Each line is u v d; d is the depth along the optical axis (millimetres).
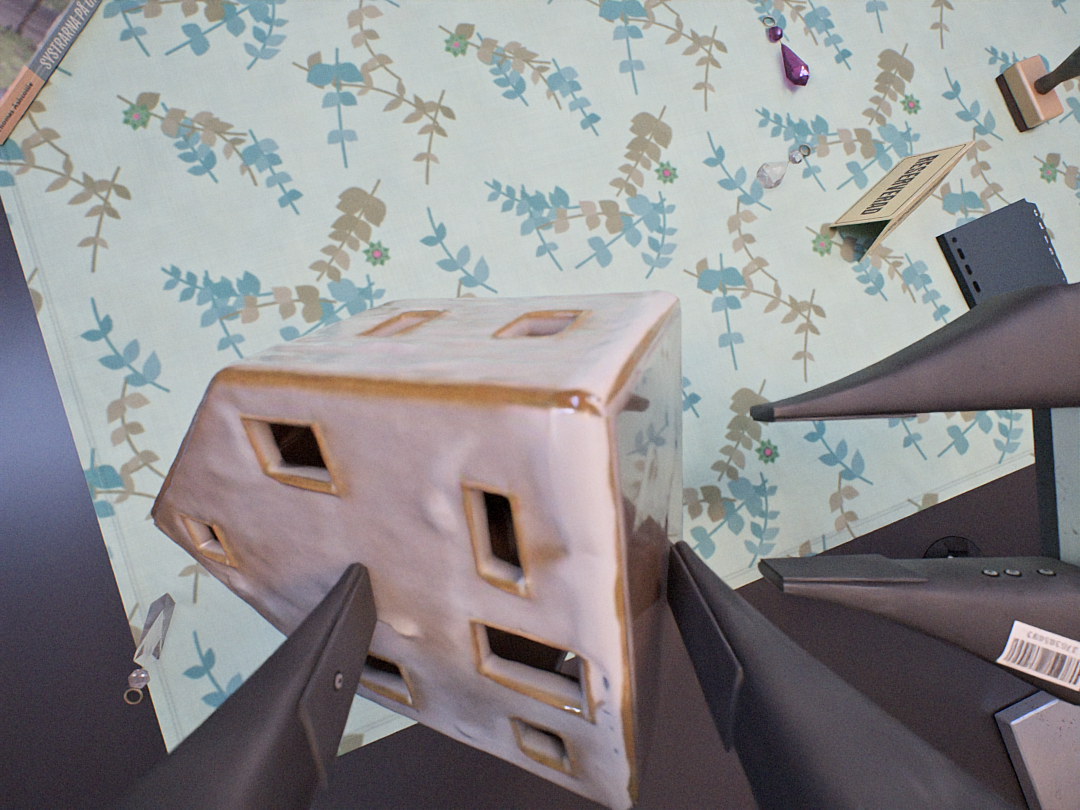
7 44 340
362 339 120
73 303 346
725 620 96
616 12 416
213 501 141
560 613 96
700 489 389
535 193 394
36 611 328
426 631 121
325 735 89
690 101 417
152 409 346
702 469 391
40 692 324
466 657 118
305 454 213
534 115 399
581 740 112
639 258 400
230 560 153
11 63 339
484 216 387
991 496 420
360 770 343
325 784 89
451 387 84
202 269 358
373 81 386
